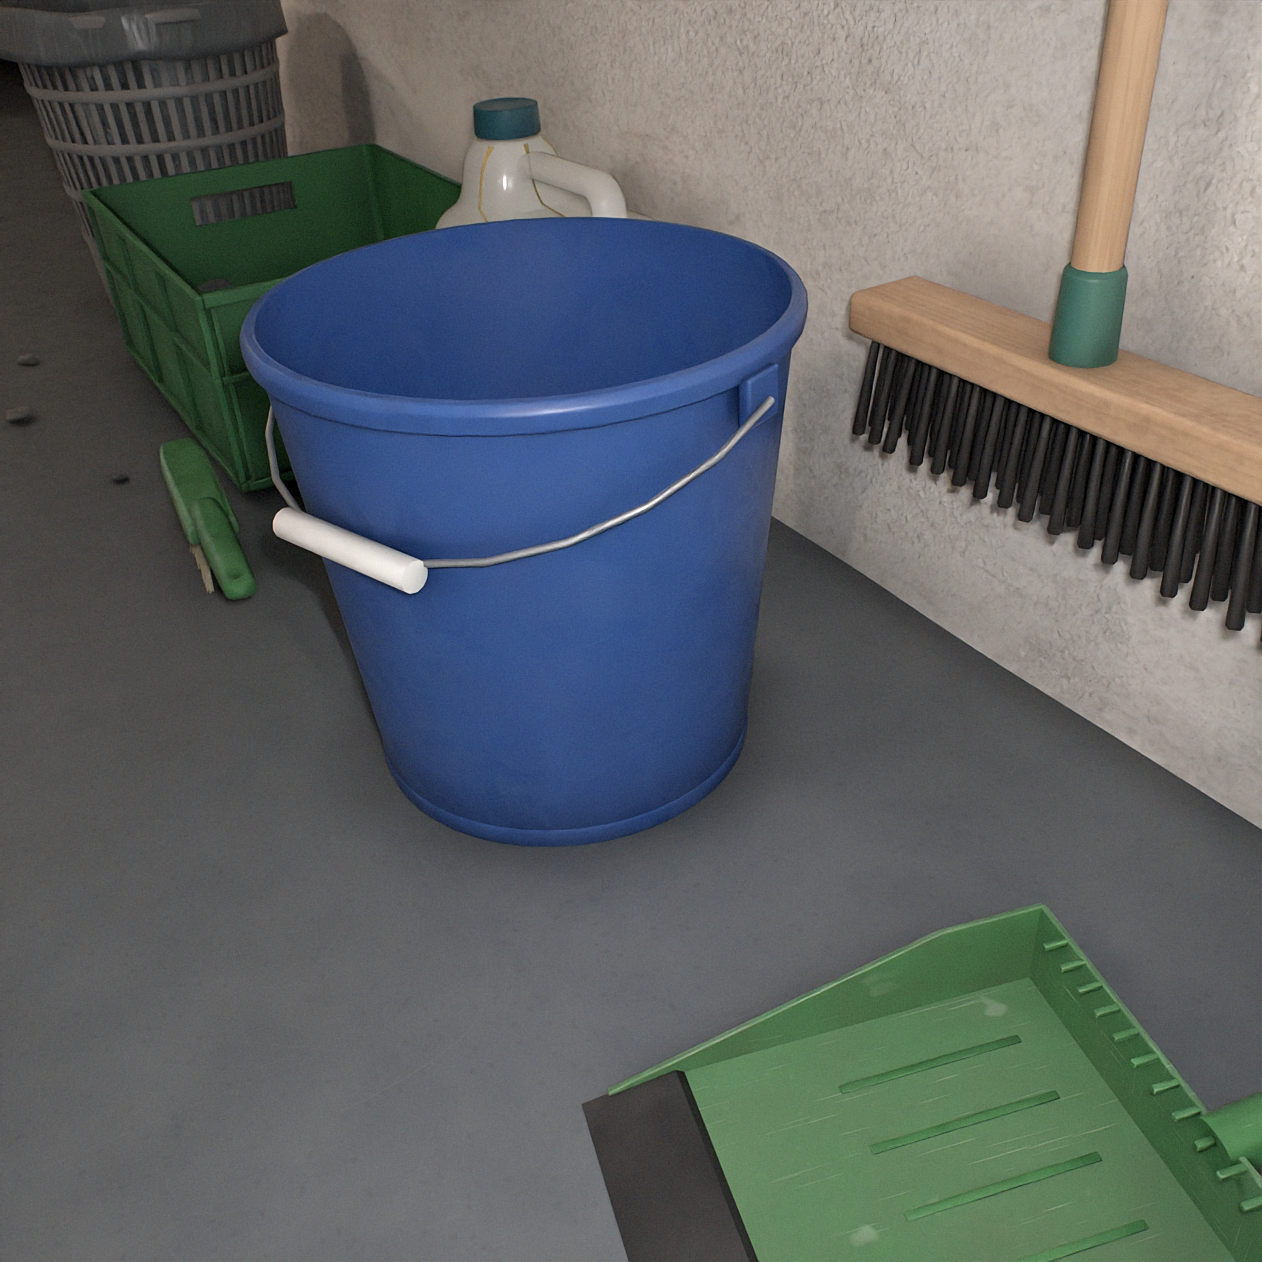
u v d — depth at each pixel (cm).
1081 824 67.4
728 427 56.5
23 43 125.3
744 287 68.6
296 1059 57.0
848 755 73.0
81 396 124.1
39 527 101.3
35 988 61.2
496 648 59.4
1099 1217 48.8
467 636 59.2
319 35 149.4
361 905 64.8
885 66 72.8
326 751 75.5
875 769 71.9
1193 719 68.7
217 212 137.8
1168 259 60.9
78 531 100.5
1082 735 73.6
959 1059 54.9
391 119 138.4
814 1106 53.3
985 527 78.1
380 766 74.1
